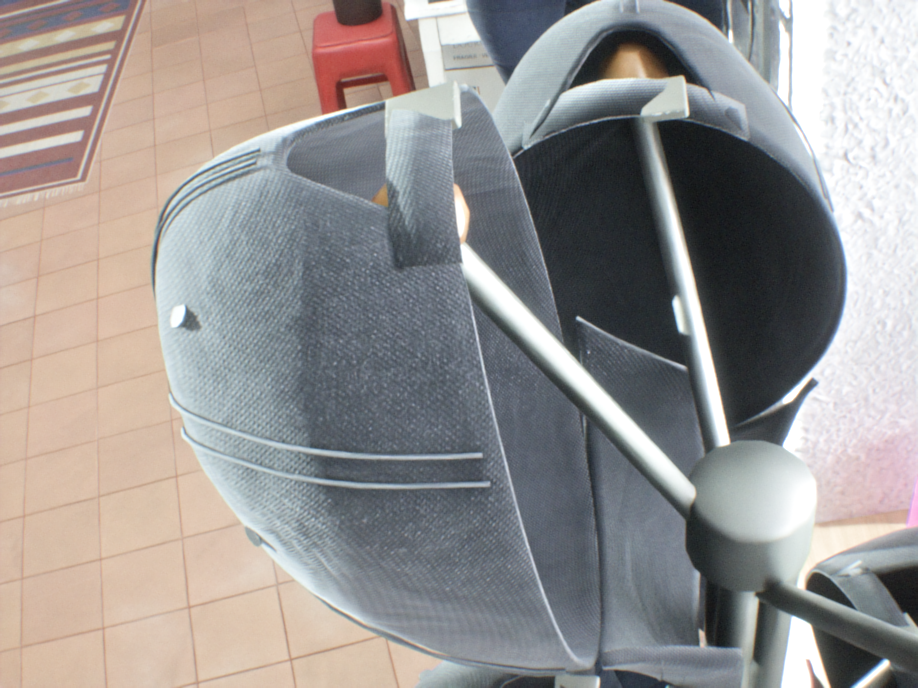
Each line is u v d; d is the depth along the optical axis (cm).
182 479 272.3
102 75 442.3
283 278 28.4
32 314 330.9
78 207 371.0
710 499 38.4
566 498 43.9
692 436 45.6
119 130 405.8
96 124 411.8
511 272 43.1
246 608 241.3
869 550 51.9
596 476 44.2
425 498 28.3
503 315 33.2
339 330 27.9
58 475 279.1
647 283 54.7
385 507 28.6
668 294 54.7
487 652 32.7
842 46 84.2
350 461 28.5
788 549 37.9
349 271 27.8
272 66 423.3
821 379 107.7
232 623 238.8
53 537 263.8
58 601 249.0
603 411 35.8
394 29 340.4
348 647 230.5
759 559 37.9
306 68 417.7
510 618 30.3
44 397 302.1
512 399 44.4
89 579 252.8
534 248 42.4
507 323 33.4
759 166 49.8
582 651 37.6
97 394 300.1
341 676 225.5
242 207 29.3
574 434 44.5
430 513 28.4
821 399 109.5
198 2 481.2
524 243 42.3
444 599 30.2
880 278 99.5
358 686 223.2
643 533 45.5
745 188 51.1
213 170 30.9
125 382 301.7
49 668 235.3
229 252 29.2
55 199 377.5
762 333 51.8
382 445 28.2
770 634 44.0
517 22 98.1
